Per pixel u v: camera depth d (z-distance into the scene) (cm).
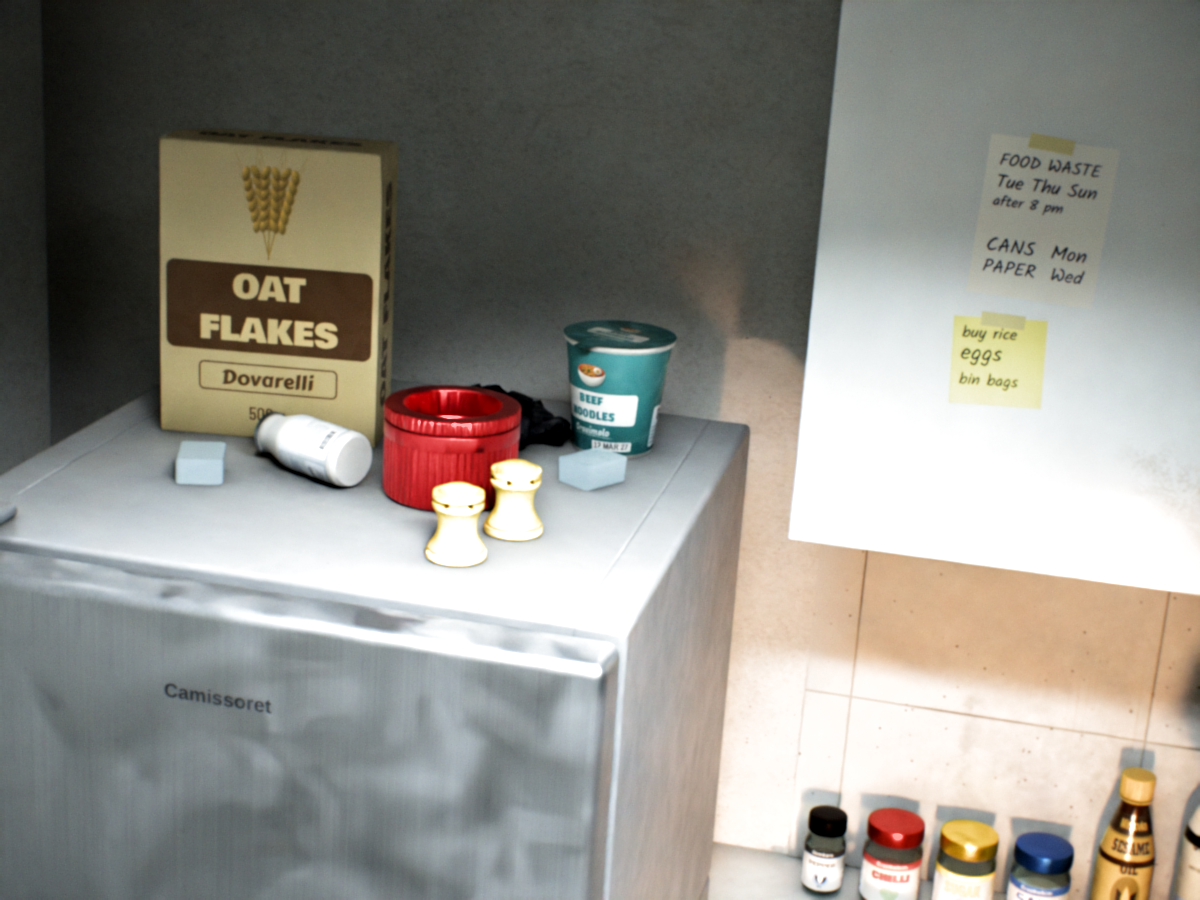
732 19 191.3
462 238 204.1
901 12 156.3
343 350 170.0
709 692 182.4
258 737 138.9
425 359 209.0
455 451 155.2
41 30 195.5
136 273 214.0
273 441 163.6
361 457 161.5
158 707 140.1
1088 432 162.4
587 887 136.5
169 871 144.0
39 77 196.3
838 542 170.2
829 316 164.7
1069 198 157.3
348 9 200.0
